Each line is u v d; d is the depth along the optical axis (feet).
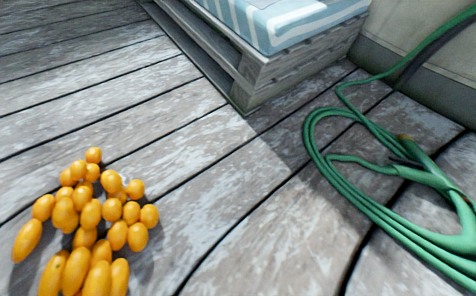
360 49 4.546
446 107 3.914
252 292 2.191
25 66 3.767
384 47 4.243
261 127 3.365
